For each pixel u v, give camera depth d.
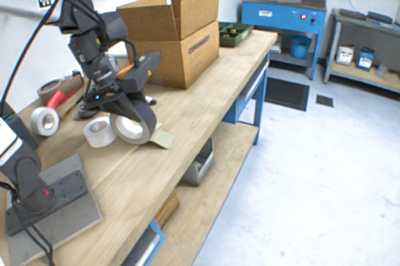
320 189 1.337
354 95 2.209
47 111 0.517
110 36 0.367
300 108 2.029
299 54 2.516
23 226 0.281
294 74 2.613
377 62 2.410
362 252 0.973
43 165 0.452
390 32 1.631
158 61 0.410
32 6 0.222
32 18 0.244
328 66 2.247
